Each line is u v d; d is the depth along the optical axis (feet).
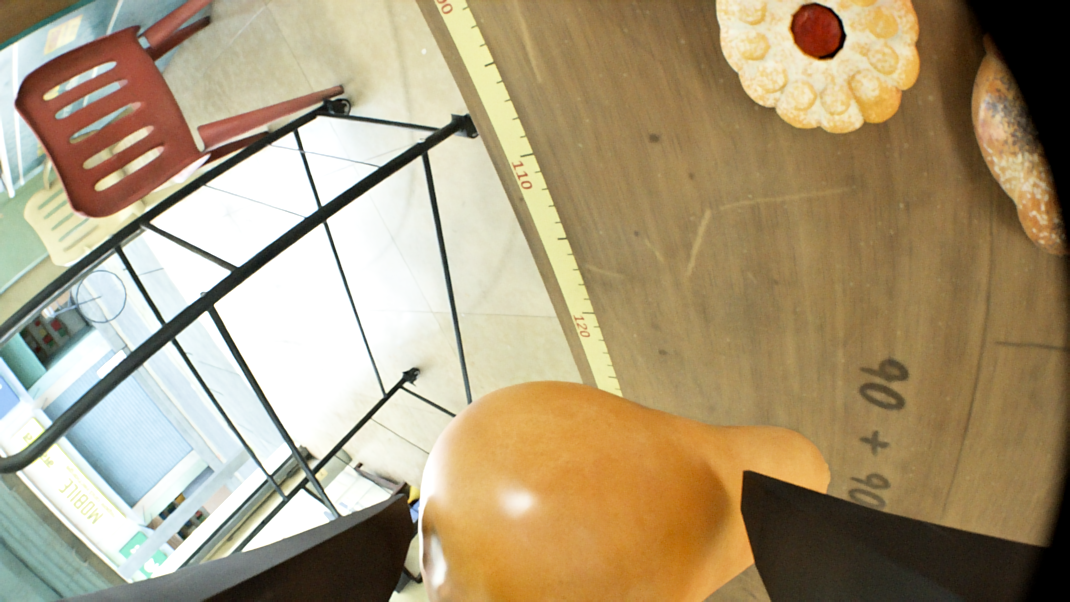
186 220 10.011
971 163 0.403
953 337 0.542
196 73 6.199
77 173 3.331
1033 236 0.338
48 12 2.853
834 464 0.832
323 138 5.519
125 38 3.566
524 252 4.811
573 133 0.778
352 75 4.603
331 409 11.681
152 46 3.786
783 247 0.669
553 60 0.711
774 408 0.858
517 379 6.249
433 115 4.367
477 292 5.647
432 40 3.817
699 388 0.953
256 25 4.874
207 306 2.781
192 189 3.947
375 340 7.967
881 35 0.342
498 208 4.647
